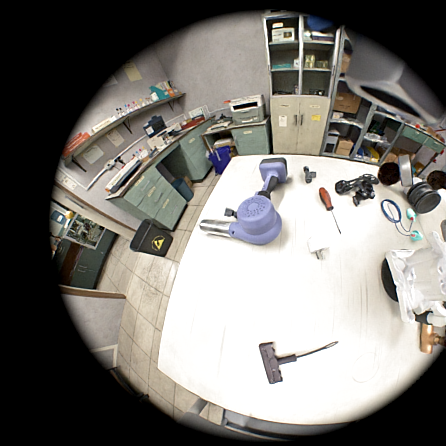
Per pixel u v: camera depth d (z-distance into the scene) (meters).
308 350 0.135
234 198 0.325
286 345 0.145
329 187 0.307
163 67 0.595
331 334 0.142
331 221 0.252
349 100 0.878
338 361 0.113
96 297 0.475
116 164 0.685
